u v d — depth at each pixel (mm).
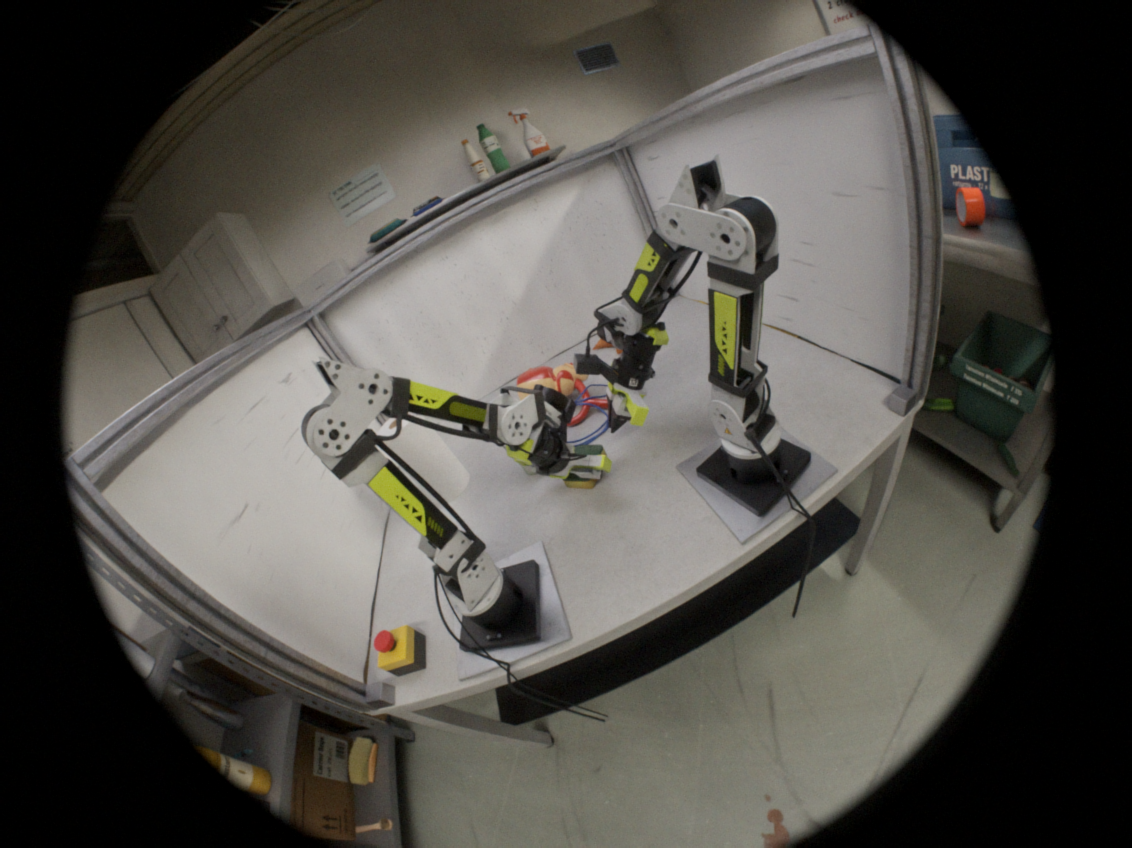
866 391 525
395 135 1318
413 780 779
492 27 1154
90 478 187
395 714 471
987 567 526
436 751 866
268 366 693
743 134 536
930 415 819
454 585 475
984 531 598
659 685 847
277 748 507
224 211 1186
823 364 634
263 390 646
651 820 524
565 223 1059
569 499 680
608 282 1188
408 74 1183
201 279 1107
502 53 1240
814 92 341
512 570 566
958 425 726
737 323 353
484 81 1297
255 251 1264
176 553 299
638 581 480
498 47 1219
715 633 726
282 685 643
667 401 784
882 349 512
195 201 1092
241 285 1203
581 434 830
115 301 789
